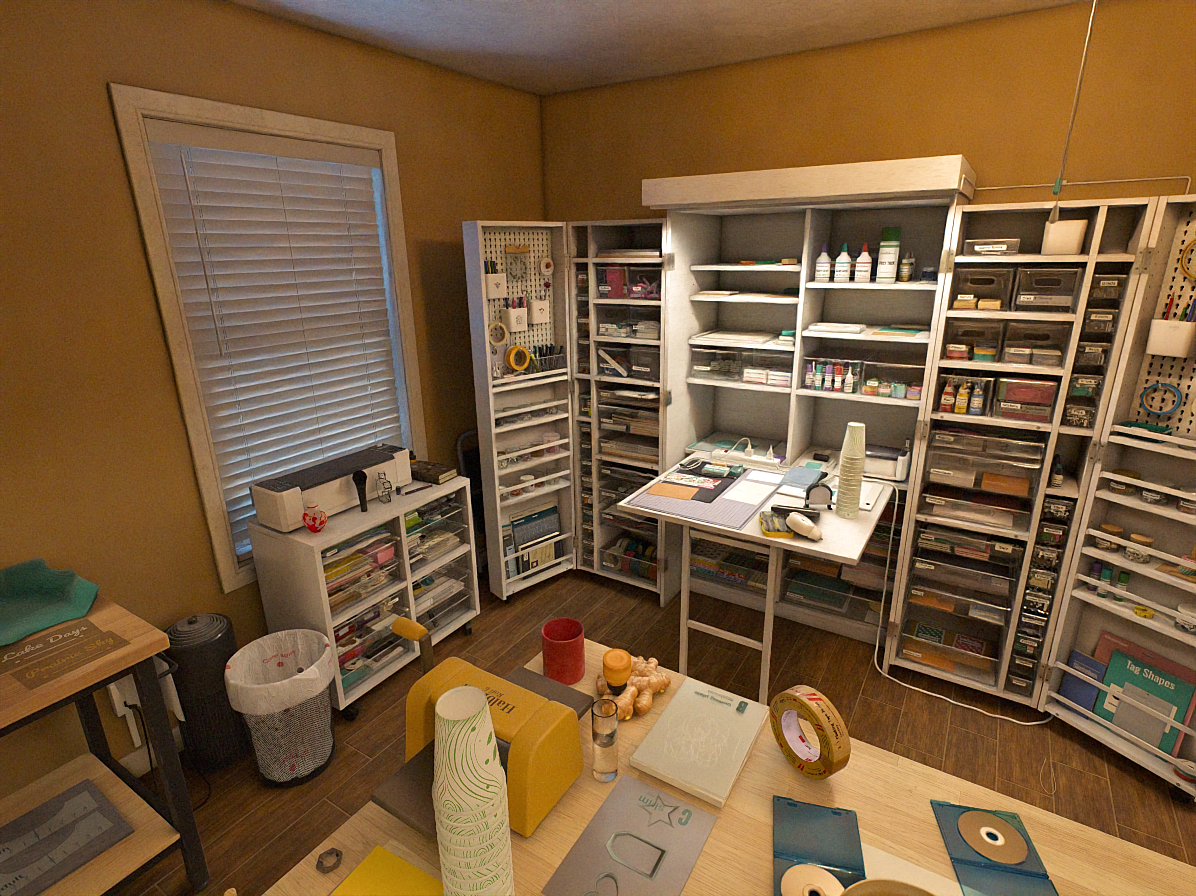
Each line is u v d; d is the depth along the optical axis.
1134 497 1.954
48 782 1.850
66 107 1.732
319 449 2.583
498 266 2.716
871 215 2.628
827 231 2.675
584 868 0.840
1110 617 2.128
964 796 0.941
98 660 1.449
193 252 2.086
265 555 2.287
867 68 2.524
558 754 0.911
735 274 2.998
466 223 2.563
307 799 2.037
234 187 2.166
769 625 2.199
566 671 1.175
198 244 2.059
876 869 0.835
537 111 3.337
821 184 2.031
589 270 2.796
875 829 0.890
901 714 2.360
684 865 0.842
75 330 1.819
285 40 2.192
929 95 2.439
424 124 2.736
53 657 1.464
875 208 2.554
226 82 2.055
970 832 0.881
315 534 2.181
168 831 1.686
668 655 2.712
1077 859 0.846
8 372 1.711
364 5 2.058
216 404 2.212
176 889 1.763
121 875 1.574
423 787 0.894
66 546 1.878
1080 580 2.126
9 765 1.846
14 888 1.536
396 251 2.698
